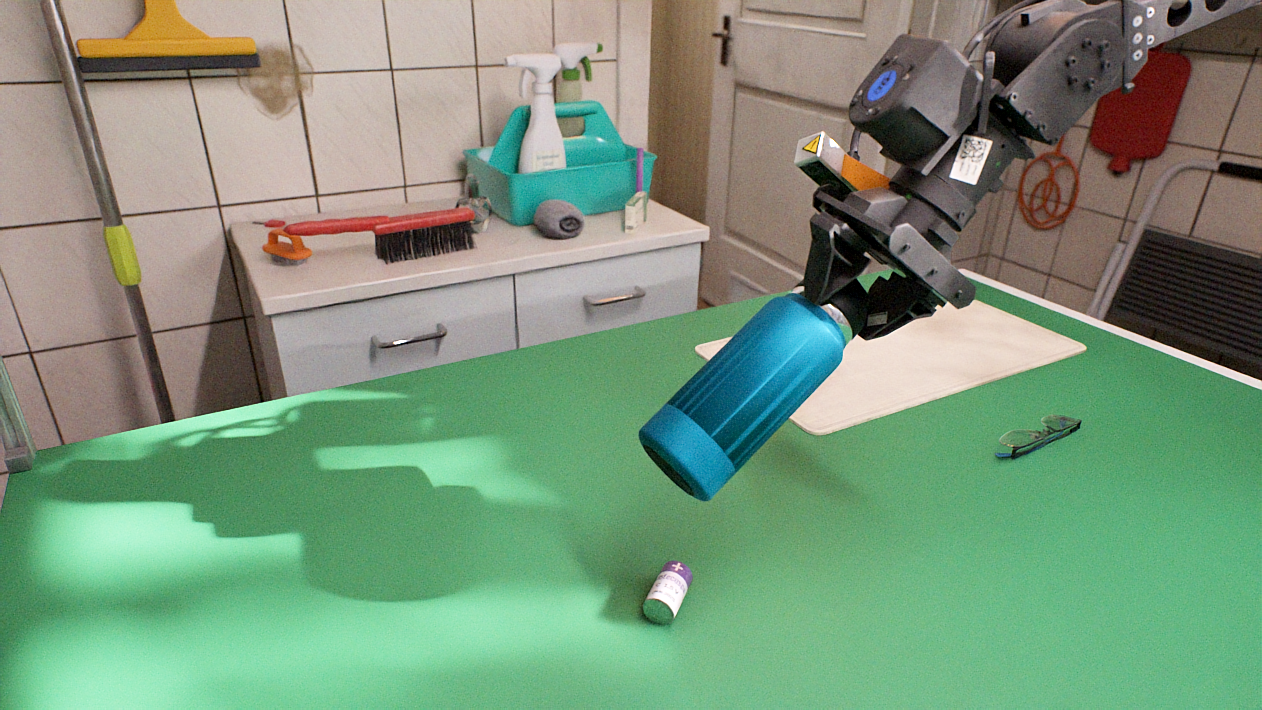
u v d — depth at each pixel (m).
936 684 0.573
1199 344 1.929
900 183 0.571
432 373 0.982
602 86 1.614
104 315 1.341
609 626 0.616
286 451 0.824
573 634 0.608
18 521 0.720
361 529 0.715
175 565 0.670
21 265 1.258
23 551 0.684
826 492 0.776
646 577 0.665
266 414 0.889
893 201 0.557
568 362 1.015
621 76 1.610
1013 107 0.530
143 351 1.275
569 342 1.068
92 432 1.405
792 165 2.602
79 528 0.712
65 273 1.290
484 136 1.535
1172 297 1.951
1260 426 0.904
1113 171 2.066
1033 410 0.926
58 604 0.630
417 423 0.877
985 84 0.520
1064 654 0.601
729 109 2.851
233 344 1.461
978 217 2.376
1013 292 1.265
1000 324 1.135
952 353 1.048
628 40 1.587
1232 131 1.854
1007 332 1.111
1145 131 1.976
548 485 0.778
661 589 0.616
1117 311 2.058
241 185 1.362
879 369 1.004
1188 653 0.606
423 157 1.494
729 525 0.728
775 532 0.720
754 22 2.635
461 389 0.947
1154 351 1.073
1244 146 1.840
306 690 0.560
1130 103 1.992
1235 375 1.021
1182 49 1.908
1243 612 0.645
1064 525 0.738
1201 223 1.946
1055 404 0.940
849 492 0.777
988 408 0.928
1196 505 0.770
